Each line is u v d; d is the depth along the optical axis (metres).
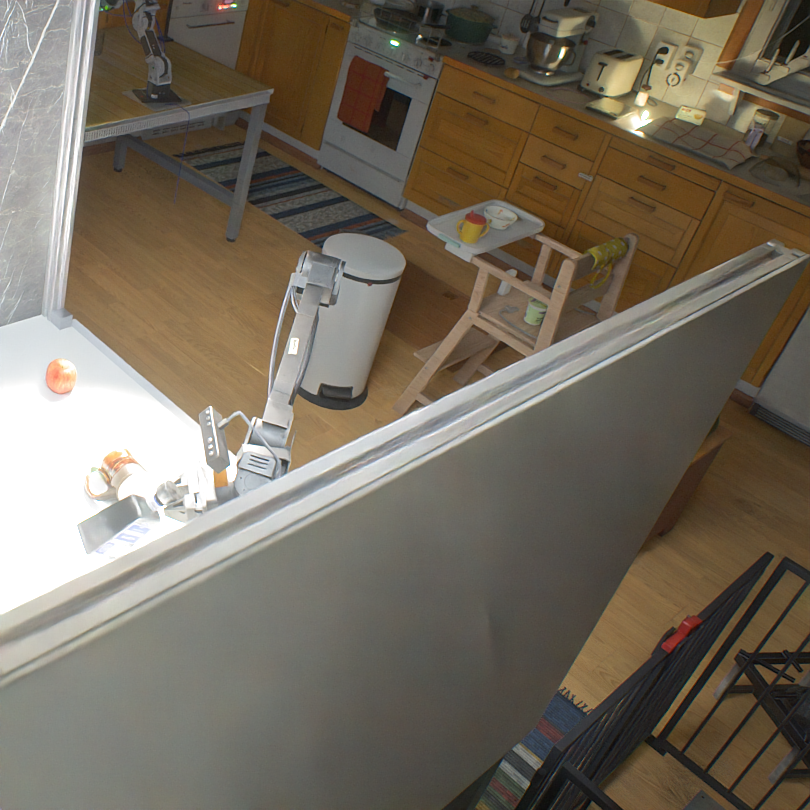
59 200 2.372
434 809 1.520
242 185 4.763
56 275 2.460
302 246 5.000
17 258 2.405
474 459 0.836
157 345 4.109
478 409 0.842
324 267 1.869
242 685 0.776
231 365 4.058
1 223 2.317
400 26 5.073
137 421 2.250
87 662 0.603
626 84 4.658
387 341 4.362
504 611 1.161
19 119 2.194
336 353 3.809
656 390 1.073
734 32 4.427
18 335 2.469
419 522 0.832
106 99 4.147
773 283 1.145
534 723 1.672
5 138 2.197
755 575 2.419
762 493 3.805
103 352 2.461
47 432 2.178
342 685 0.930
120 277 4.523
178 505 1.629
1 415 2.206
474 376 4.221
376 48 5.202
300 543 0.705
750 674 2.814
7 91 2.136
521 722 1.594
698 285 1.086
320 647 0.841
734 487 3.814
